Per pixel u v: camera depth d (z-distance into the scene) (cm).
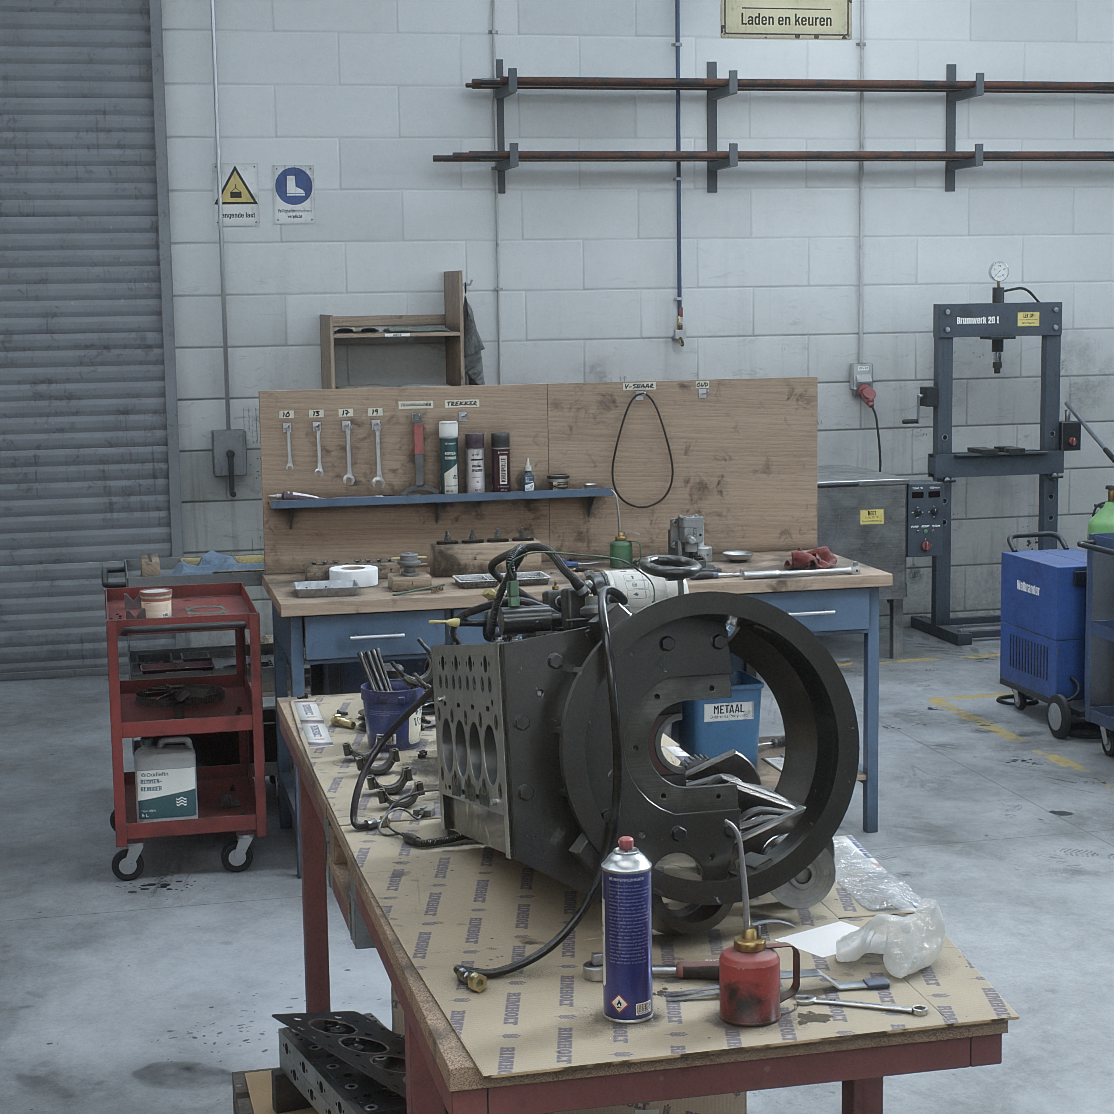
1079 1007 505.8
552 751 288.0
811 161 1026.6
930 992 266.3
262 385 977.9
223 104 957.0
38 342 945.6
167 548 970.4
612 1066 248.7
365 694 410.8
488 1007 263.2
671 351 1022.5
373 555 684.5
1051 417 1038.7
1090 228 1066.3
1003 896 598.3
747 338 1030.8
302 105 965.4
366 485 680.9
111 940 570.1
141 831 620.8
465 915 302.2
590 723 289.6
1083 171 1061.2
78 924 585.2
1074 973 530.7
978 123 1044.5
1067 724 795.2
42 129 935.9
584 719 279.3
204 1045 489.2
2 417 946.6
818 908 302.9
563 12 988.3
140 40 941.4
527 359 1006.1
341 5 963.6
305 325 978.9
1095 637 797.1
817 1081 256.2
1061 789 723.4
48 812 713.0
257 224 967.2
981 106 1043.7
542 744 287.7
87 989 530.1
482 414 686.9
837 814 287.8
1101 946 551.9
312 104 966.4
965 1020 255.9
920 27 1030.8
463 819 324.2
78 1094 460.3
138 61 942.6
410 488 679.9
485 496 678.4
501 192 991.2
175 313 964.2
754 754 675.1
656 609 282.6
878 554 969.5
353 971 540.9
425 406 682.0
